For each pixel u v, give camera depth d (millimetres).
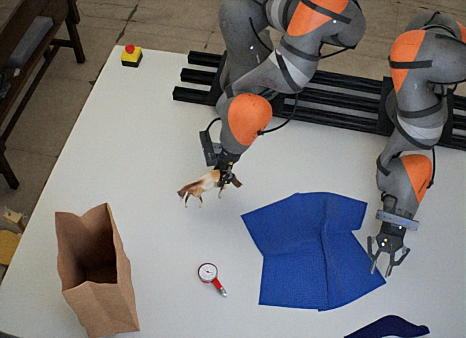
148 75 2491
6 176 3102
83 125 2354
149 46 3774
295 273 1971
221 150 1947
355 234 2046
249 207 2121
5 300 1940
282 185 2167
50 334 1871
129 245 2051
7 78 3050
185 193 2007
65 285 1652
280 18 1874
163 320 1895
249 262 2002
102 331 1850
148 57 2551
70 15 3407
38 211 2137
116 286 1595
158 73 2495
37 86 3624
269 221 2084
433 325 1846
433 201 2107
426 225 2053
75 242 1862
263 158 2236
